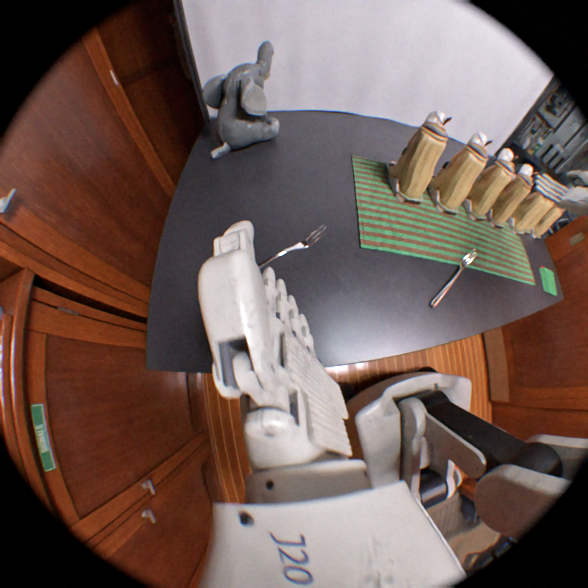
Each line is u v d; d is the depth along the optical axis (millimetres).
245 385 52
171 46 301
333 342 302
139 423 349
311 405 76
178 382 606
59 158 151
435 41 209
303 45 303
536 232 415
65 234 211
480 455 227
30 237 126
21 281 109
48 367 150
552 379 418
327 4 169
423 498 361
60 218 192
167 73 414
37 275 150
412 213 388
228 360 53
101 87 168
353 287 331
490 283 349
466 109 422
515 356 701
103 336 307
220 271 57
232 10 166
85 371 236
